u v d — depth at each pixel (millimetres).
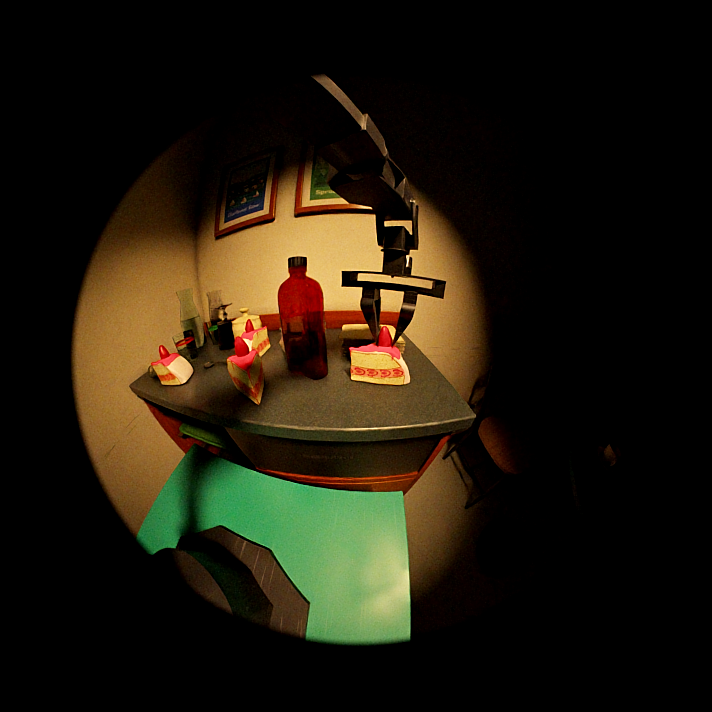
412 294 191
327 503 161
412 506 642
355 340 370
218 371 283
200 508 94
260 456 263
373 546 106
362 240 472
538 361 1430
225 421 178
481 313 600
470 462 845
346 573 72
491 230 413
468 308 591
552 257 399
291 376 284
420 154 268
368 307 213
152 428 230
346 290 556
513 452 464
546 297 530
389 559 88
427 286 552
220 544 60
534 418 1049
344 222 436
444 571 242
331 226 441
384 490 358
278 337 496
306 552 93
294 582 51
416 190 366
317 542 108
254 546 78
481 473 741
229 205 324
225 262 453
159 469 196
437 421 188
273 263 488
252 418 181
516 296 550
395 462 273
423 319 615
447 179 322
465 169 275
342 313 561
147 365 247
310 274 521
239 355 204
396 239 167
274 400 220
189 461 154
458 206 382
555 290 976
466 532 414
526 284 513
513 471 381
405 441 237
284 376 283
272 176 298
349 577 67
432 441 245
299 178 316
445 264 508
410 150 262
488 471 737
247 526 103
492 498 548
